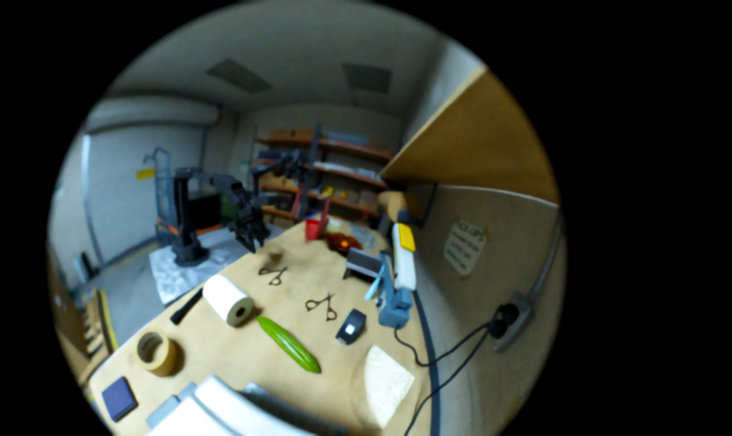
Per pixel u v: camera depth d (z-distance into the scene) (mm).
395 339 342
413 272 385
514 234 94
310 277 533
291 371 245
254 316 345
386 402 142
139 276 1140
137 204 1331
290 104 2013
